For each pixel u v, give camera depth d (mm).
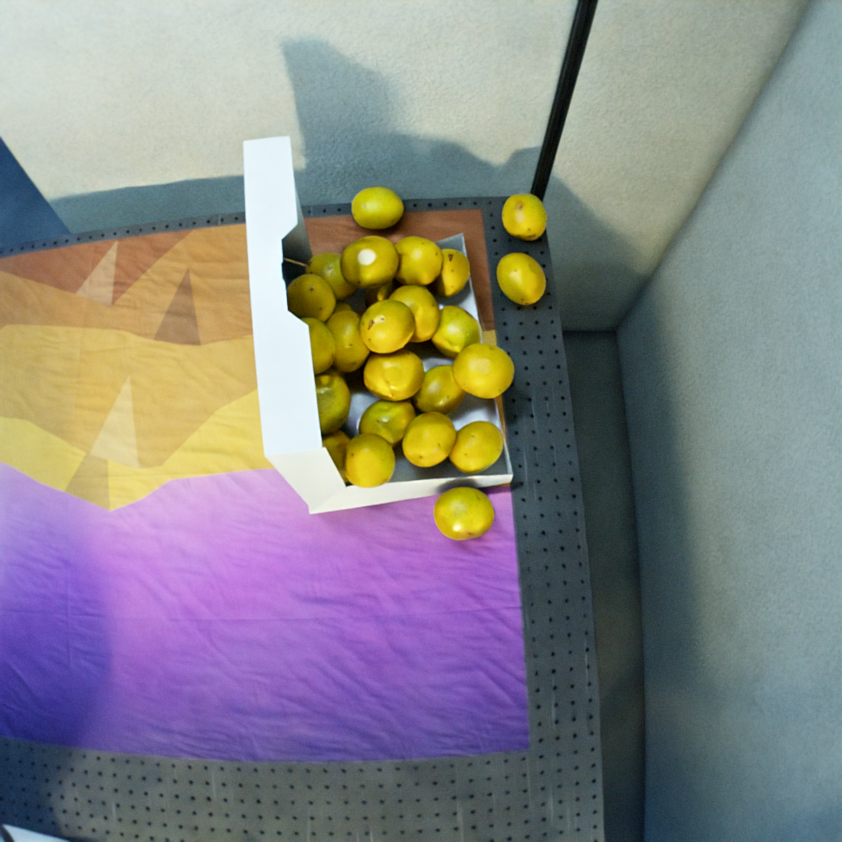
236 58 940
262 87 1010
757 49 899
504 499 1023
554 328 1103
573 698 940
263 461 1034
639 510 1796
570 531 1011
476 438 973
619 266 1614
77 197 1237
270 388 698
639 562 1788
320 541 1001
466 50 954
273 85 1008
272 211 762
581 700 939
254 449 1039
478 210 1163
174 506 1011
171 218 1352
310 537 1003
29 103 954
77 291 1114
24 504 1004
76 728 905
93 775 885
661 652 1586
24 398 1056
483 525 956
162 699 926
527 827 882
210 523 1005
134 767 893
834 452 879
